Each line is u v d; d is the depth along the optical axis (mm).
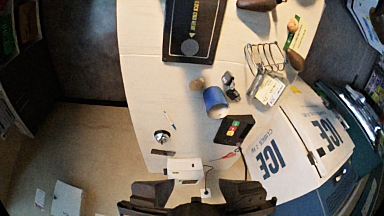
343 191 308
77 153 952
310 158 501
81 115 1323
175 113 559
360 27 878
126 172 973
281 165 716
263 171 889
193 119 595
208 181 1032
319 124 667
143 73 426
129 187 873
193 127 632
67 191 578
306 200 429
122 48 362
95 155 1008
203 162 929
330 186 380
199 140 714
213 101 422
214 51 389
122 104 1606
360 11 526
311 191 426
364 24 663
